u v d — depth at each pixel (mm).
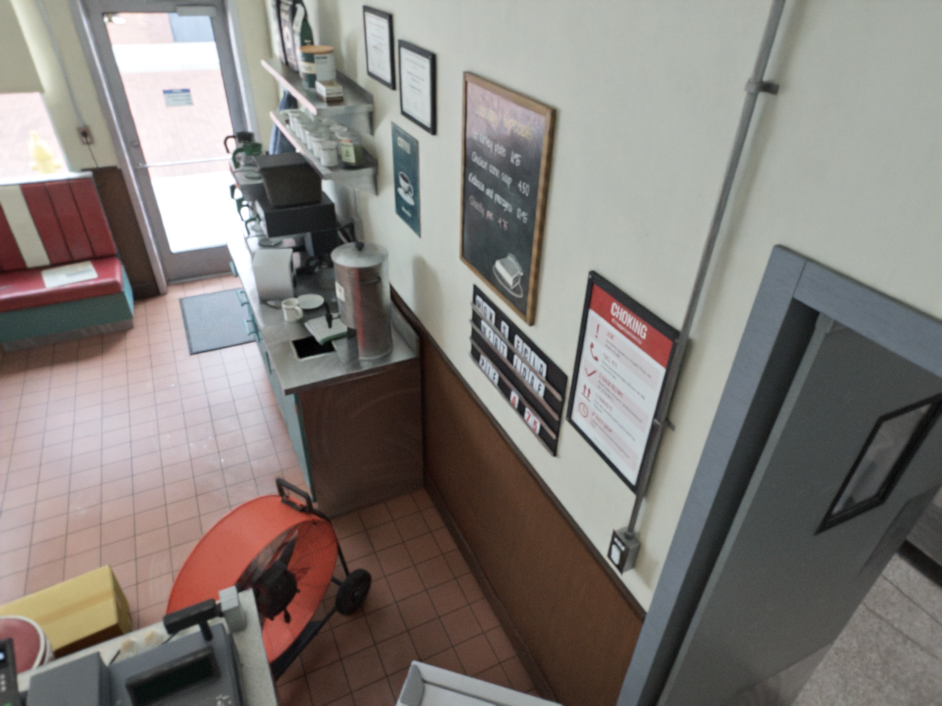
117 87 4362
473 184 1947
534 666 2479
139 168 4639
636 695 1768
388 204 2830
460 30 1812
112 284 4319
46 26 3858
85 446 3599
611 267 1419
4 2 3692
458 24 1814
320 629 2705
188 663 1383
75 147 4274
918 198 802
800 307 1016
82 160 4332
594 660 1992
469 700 1648
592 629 1952
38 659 1915
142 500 3277
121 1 4123
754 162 1009
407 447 3166
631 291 1374
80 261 4605
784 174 966
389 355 2863
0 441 3617
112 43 4223
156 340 4518
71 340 4488
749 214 1041
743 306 1099
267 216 3225
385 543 3087
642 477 1459
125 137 4543
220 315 4813
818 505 1427
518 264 1800
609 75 1275
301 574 2632
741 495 1318
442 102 2041
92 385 4066
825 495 1412
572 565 1973
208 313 4832
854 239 890
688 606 1537
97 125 4261
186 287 5180
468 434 2578
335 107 2612
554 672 2331
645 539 1558
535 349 1835
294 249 3653
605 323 1473
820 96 886
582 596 1961
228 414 3863
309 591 2667
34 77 3933
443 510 3157
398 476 3255
